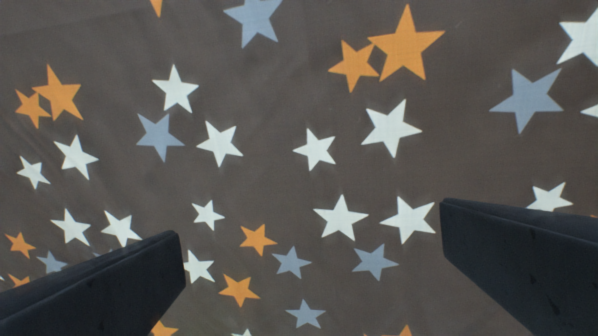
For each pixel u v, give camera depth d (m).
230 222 0.243
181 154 0.225
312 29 0.177
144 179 0.239
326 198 0.221
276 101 0.198
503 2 0.158
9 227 0.286
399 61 0.177
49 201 0.264
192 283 0.278
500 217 0.066
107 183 0.246
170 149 0.224
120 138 0.227
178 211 0.247
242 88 0.198
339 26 0.174
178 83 0.203
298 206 0.227
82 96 0.218
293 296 0.265
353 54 0.179
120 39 0.197
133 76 0.206
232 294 0.275
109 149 0.233
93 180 0.247
